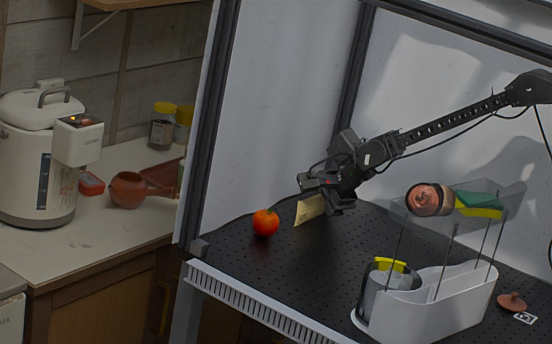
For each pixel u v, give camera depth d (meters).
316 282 2.029
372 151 2.168
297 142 2.350
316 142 2.421
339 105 2.424
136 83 2.746
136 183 2.368
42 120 2.093
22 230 2.182
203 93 1.947
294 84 2.214
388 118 2.400
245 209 2.262
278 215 2.300
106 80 2.634
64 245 2.159
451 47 2.256
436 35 2.278
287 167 2.353
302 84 2.258
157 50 2.768
